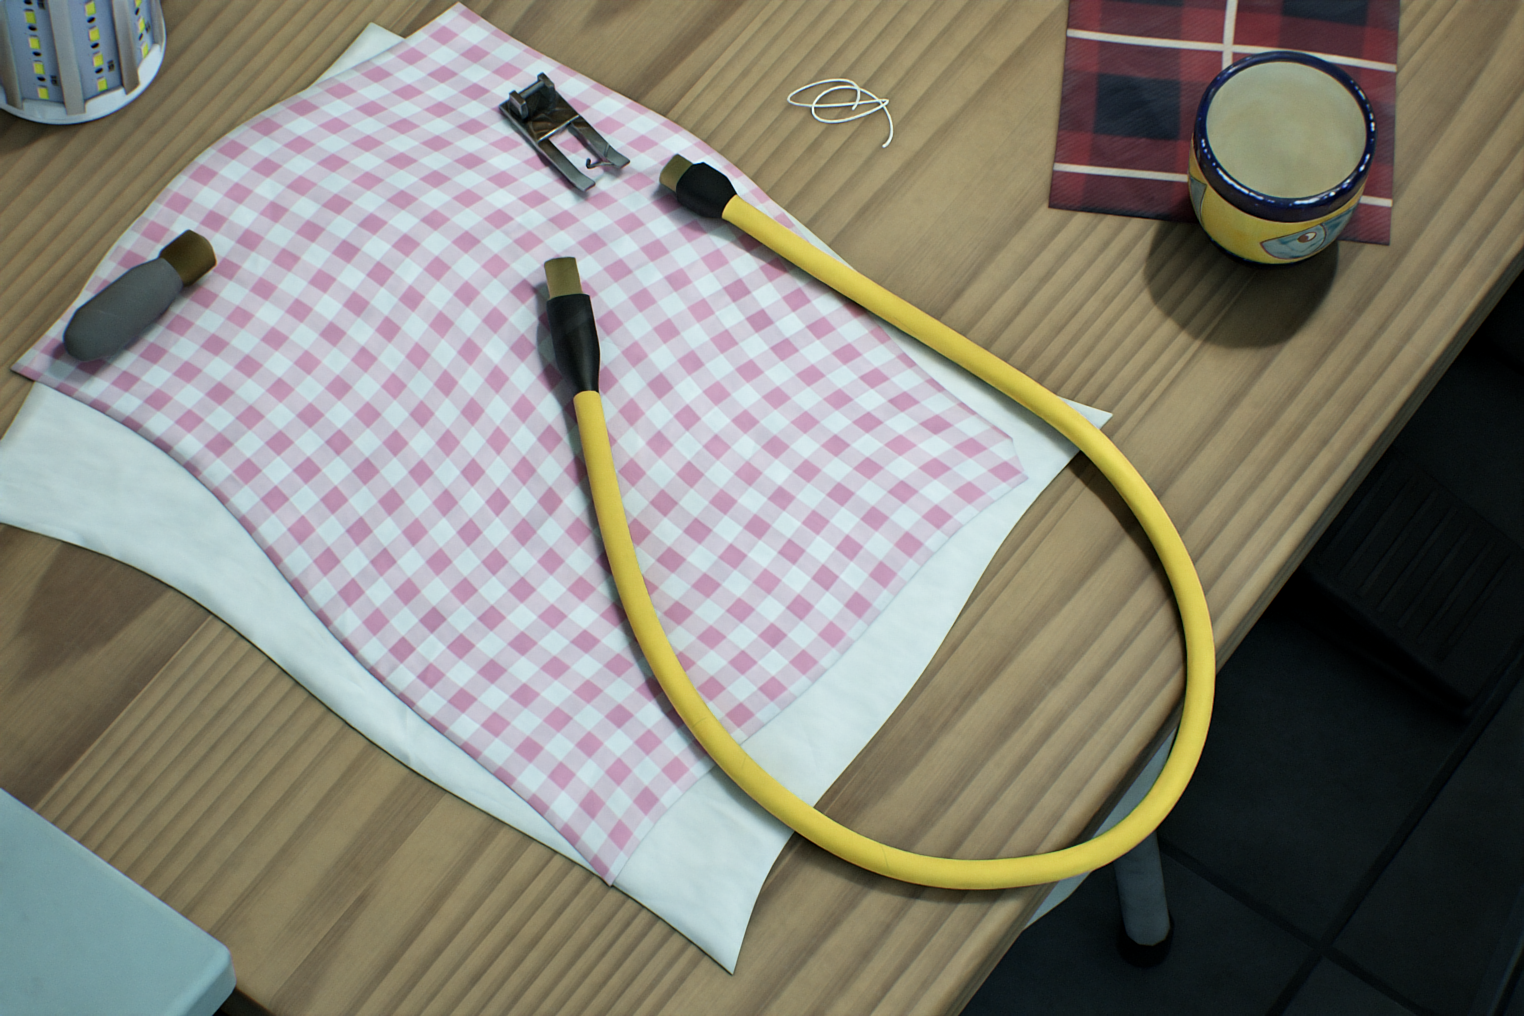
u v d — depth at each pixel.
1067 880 1.419
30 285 1.180
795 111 1.219
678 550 1.139
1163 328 1.183
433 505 1.145
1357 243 1.200
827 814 1.101
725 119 1.217
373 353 1.170
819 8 1.239
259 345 1.170
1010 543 1.145
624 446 1.156
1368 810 1.946
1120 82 1.227
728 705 1.115
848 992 1.075
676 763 1.106
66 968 0.996
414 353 1.170
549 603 1.130
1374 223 1.203
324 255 1.186
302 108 1.212
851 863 1.094
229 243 1.187
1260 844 1.935
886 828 1.099
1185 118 1.220
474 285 1.182
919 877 1.085
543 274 1.185
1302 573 1.957
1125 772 1.114
